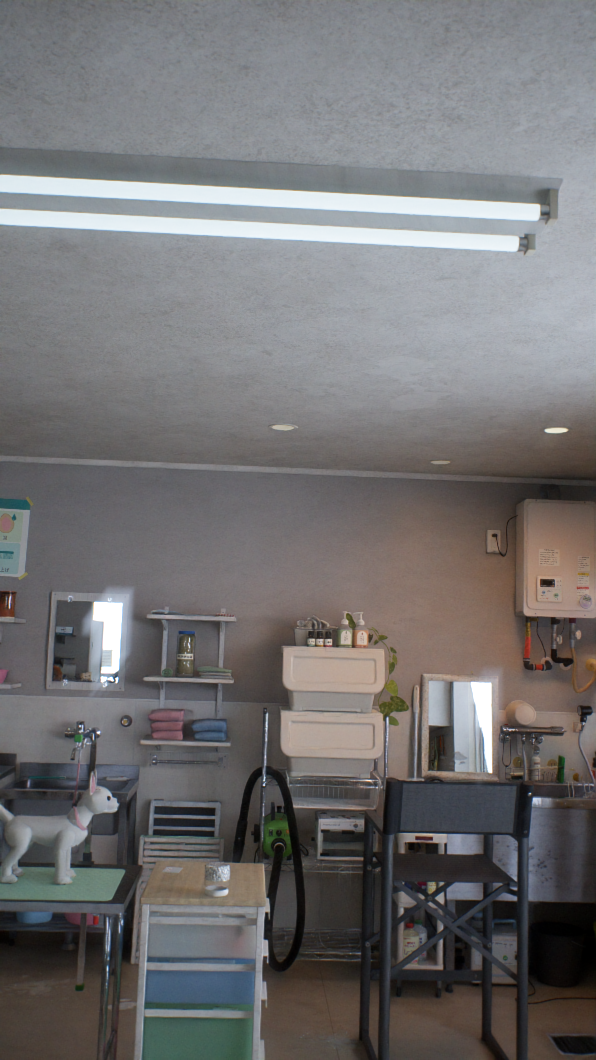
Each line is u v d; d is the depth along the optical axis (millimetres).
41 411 3960
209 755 4829
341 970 4454
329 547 5000
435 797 3316
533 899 4271
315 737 4483
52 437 4469
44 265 2400
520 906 3320
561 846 4303
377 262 2311
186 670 4663
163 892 2665
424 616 4983
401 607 4982
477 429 4016
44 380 3479
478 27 1427
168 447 4609
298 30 1449
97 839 4774
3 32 1477
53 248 2293
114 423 4135
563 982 4320
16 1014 3807
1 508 4939
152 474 4999
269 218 1979
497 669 4969
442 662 4960
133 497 4981
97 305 2676
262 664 4914
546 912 4839
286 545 4990
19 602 4890
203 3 1395
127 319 2784
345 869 4787
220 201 1865
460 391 3436
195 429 4198
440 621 4984
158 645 4899
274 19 1425
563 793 4818
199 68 1553
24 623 4879
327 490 5035
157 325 2828
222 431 4220
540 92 1587
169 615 4642
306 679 4502
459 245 2033
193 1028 2608
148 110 1681
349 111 1663
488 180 1875
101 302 2651
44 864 3032
